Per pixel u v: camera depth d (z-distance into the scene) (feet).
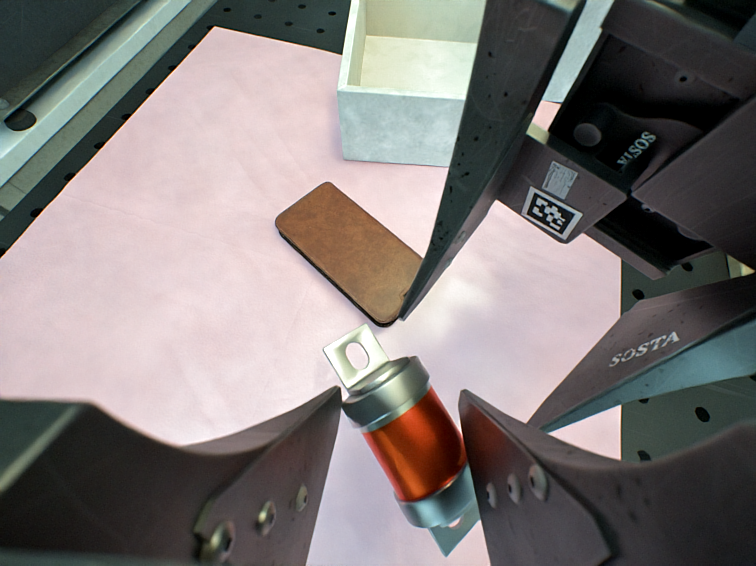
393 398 0.392
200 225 1.069
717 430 0.872
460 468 0.396
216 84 1.361
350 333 0.498
